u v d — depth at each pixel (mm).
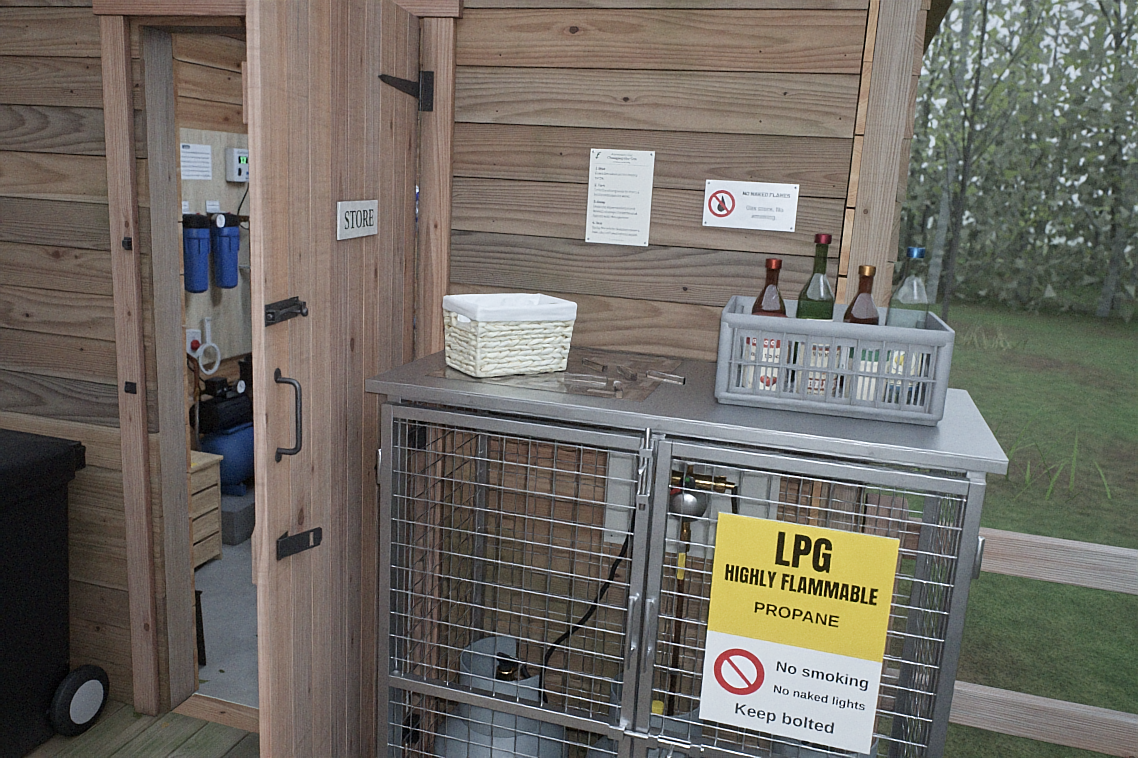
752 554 1595
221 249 4163
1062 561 1979
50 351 2651
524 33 2077
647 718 1717
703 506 2070
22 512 2384
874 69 1880
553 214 2140
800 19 1906
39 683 2533
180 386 2675
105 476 2682
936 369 1585
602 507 2245
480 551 2321
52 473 2442
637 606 1679
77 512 2738
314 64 1531
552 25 2056
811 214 1975
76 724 2624
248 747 2648
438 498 2336
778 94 1947
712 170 2016
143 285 2512
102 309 2568
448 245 2206
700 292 2073
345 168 1711
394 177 2009
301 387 1585
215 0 2247
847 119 1916
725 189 2007
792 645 1605
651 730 1731
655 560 1652
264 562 1504
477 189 2184
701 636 2234
